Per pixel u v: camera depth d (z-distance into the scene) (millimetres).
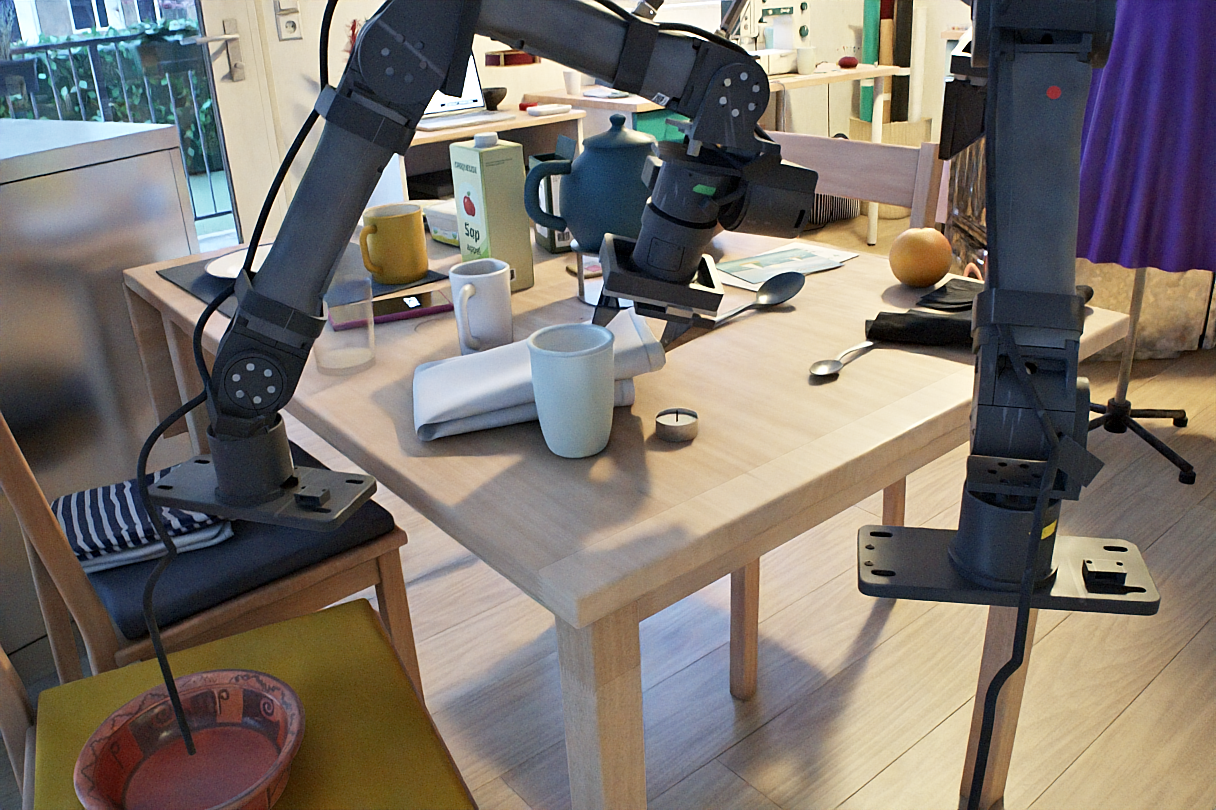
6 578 1558
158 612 1164
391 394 982
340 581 1330
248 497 761
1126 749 1446
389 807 859
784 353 1025
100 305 1598
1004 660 1262
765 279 1256
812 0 4346
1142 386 2675
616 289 809
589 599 649
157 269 1509
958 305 1115
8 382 1500
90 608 1100
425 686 1694
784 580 1929
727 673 1682
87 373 1604
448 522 769
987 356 589
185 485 799
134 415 1689
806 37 3775
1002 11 593
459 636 1821
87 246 1559
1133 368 2795
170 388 1628
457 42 660
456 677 1712
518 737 1566
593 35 701
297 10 2956
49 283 1521
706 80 733
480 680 1702
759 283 1247
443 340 1121
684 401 926
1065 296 576
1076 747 1460
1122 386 2310
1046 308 577
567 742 801
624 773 790
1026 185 595
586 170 1137
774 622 1806
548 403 803
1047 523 590
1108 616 1750
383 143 686
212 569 1240
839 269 1294
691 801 1421
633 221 1128
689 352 1043
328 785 887
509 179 1225
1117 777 1396
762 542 840
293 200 713
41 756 932
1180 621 1718
